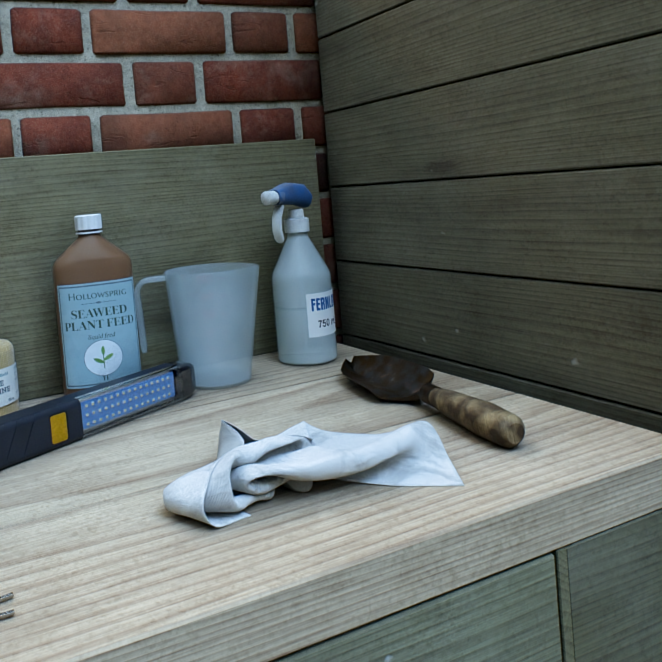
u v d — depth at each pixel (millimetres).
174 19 1041
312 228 1084
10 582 473
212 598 434
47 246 925
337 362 965
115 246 883
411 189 955
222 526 523
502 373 846
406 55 939
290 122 1119
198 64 1061
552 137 746
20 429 688
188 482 539
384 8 971
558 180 744
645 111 652
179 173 998
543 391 787
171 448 695
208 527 526
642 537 570
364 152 1041
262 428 729
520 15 768
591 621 546
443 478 571
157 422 779
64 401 738
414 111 935
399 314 1003
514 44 779
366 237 1056
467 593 498
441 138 895
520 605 517
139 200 975
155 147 1029
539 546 525
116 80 1008
